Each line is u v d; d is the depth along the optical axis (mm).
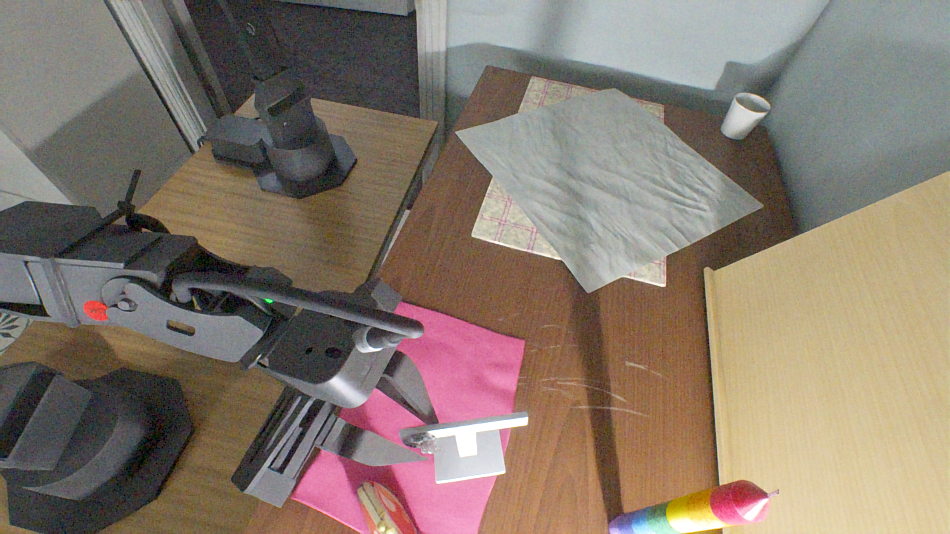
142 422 518
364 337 170
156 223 248
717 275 613
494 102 861
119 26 1311
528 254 627
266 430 255
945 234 397
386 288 299
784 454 419
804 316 474
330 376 169
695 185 753
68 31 1164
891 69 609
